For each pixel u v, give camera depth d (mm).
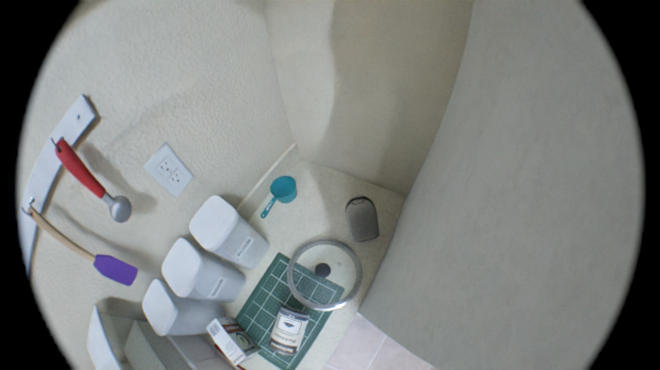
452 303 65
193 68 229
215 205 350
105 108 103
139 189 216
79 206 86
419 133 385
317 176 654
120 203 148
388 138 446
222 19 211
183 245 295
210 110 314
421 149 415
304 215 566
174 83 210
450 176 162
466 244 81
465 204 103
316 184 633
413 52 248
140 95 158
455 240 98
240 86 355
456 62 217
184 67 211
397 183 560
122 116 141
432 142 382
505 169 62
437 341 55
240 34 271
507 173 60
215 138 359
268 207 533
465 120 151
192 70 229
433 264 118
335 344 345
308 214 568
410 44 238
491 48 81
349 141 526
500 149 70
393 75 308
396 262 267
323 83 405
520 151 50
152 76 162
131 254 207
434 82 273
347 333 1011
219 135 366
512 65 53
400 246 300
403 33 227
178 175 293
